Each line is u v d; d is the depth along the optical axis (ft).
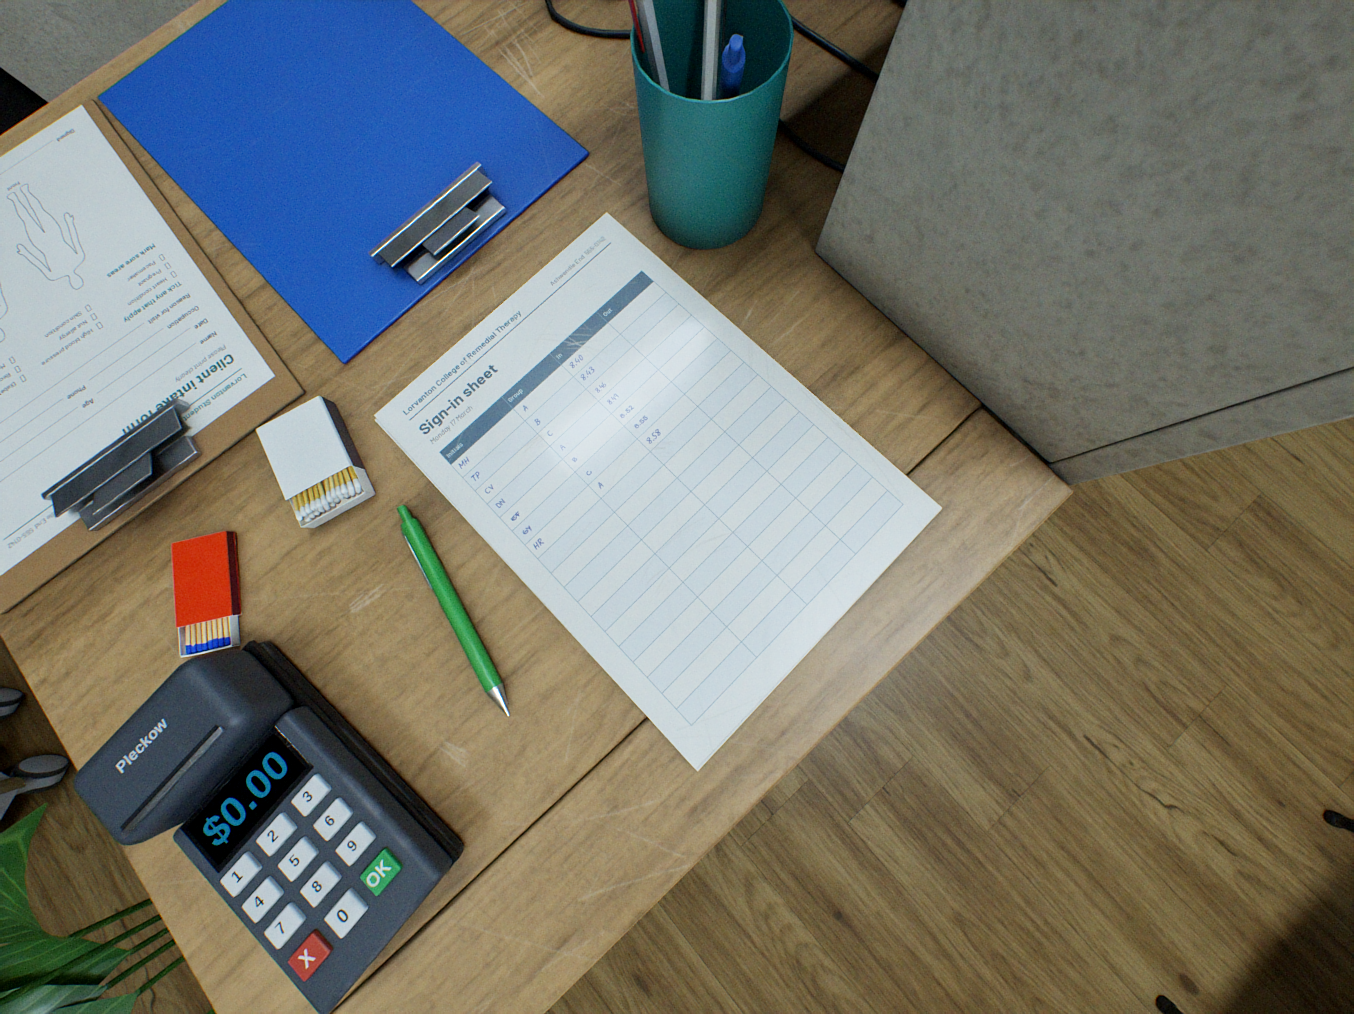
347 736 0.831
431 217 1.008
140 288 1.040
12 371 1.015
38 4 2.802
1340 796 2.892
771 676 0.845
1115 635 3.107
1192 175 0.479
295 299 1.021
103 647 0.911
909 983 2.805
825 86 1.077
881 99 0.668
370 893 0.727
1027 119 0.553
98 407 0.992
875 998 2.799
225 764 0.751
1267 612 3.096
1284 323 0.503
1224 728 2.983
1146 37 0.439
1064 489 0.893
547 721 0.855
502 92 1.098
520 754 0.847
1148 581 3.159
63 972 1.191
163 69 1.149
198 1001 2.934
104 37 3.044
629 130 1.077
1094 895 2.849
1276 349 0.523
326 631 0.900
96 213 1.080
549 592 0.887
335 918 0.716
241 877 0.729
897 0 1.113
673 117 0.735
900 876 2.907
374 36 1.142
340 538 0.931
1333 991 2.718
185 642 0.897
